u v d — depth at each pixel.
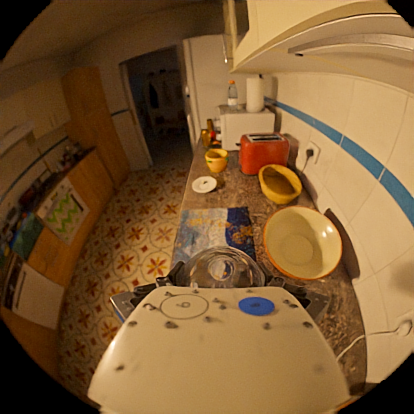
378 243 0.239
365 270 0.267
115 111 1.912
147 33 1.149
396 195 0.190
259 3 0.114
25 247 0.487
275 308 0.060
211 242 0.504
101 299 0.936
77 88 1.084
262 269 0.131
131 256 1.357
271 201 0.633
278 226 0.497
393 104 0.146
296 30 0.092
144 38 1.197
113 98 1.757
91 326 0.675
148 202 2.001
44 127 0.866
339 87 0.323
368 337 0.128
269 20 0.120
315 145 0.545
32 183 0.871
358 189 0.336
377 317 0.143
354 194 0.356
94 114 1.546
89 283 1.041
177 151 3.210
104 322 0.756
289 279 0.374
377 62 0.074
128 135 2.235
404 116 0.125
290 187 0.683
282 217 0.499
